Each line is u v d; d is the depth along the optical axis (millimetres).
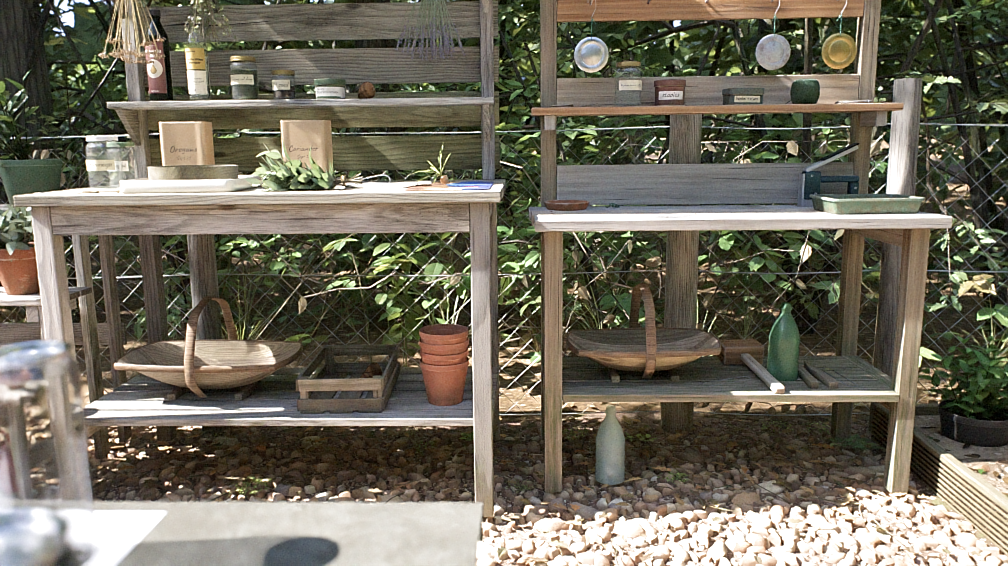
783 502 2013
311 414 1973
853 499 2033
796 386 2054
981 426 2129
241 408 2024
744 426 2539
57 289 1860
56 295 1863
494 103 2185
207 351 2258
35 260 2090
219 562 612
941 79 2552
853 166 2250
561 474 2052
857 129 2229
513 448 2385
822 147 2478
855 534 1871
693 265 2401
